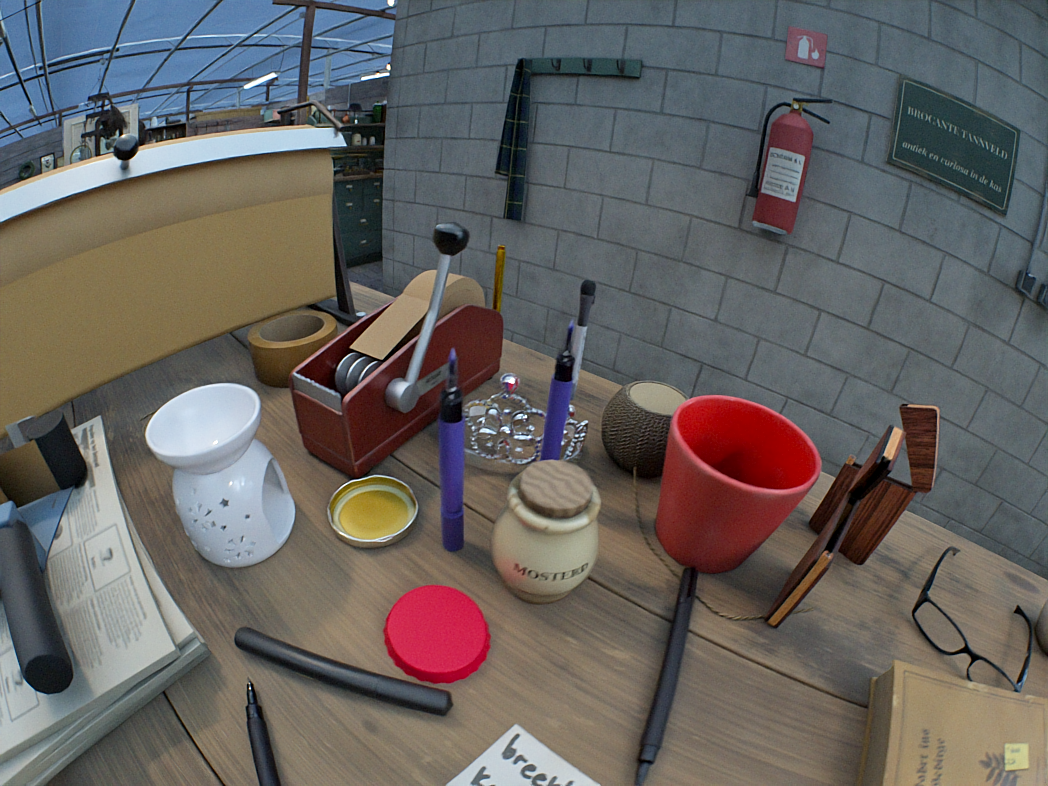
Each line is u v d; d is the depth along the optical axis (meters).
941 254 1.077
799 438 0.277
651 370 1.997
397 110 2.193
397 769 0.157
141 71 3.523
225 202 0.360
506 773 0.162
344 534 0.270
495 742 0.177
